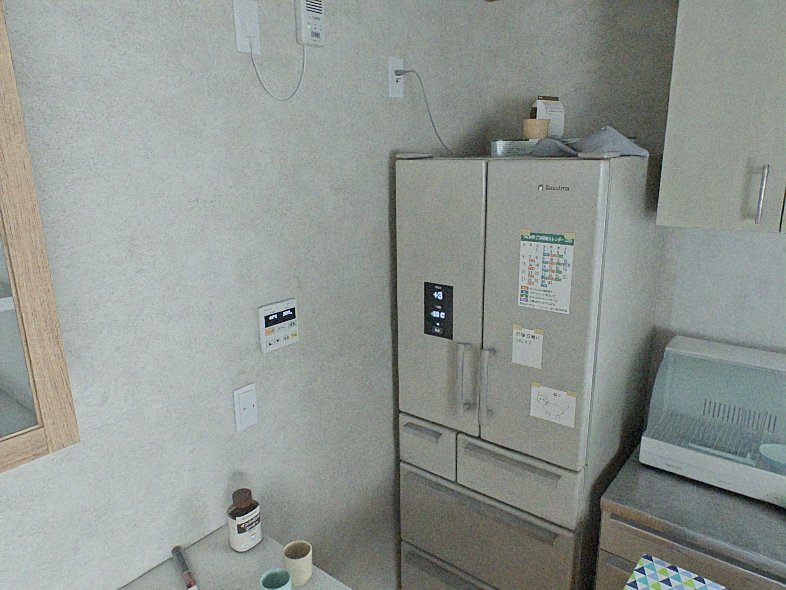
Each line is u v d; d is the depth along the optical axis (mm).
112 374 1214
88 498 1213
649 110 1897
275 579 1254
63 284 1109
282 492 1678
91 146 1111
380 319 1927
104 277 1170
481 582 1902
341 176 1675
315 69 1534
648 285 1865
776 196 1428
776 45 1364
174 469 1372
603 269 1475
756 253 1789
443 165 1637
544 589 1734
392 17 1747
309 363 1686
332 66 1581
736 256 1825
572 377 1524
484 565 1867
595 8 1935
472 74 2150
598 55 1961
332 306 1728
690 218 1562
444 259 1706
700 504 1567
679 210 1575
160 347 1294
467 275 1666
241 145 1384
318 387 1733
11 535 1103
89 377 1176
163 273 1272
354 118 1681
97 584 1259
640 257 1734
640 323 1857
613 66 1938
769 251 1766
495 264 1599
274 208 1494
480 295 1655
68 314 1125
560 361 1536
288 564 1280
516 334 1604
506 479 1736
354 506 1970
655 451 1714
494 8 2158
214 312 1395
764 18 1367
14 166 740
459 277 1685
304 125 1533
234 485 1528
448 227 1672
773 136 1406
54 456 1144
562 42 2027
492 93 2237
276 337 1545
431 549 2009
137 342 1248
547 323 1537
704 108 1485
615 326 1632
